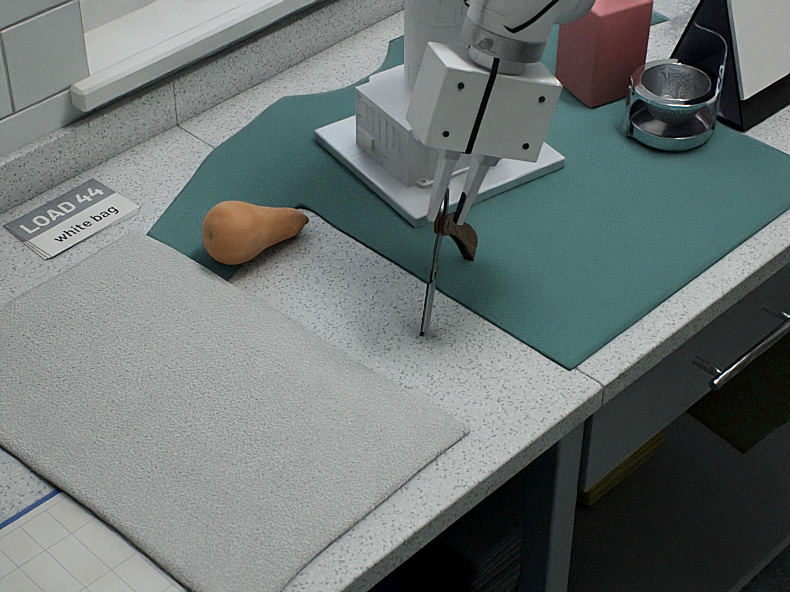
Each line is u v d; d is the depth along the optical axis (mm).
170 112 1858
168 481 1425
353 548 1369
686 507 2291
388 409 1494
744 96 1835
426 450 1453
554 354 1559
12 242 1702
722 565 2209
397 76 1787
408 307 1618
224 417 1489
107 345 1568
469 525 2104
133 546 1367
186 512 1396
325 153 1827
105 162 1817
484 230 1714
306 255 1684
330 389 1516
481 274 1655
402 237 1705
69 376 1533
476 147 1470
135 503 1402
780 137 1852
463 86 1433
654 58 1989
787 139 1849
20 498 1416
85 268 1660
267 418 1487
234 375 1533
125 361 1550
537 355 1561
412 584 2181
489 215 1734
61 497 1412
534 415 1495
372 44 2018
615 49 1858
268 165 1809
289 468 1437
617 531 2256
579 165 1807
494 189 1754
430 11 1667
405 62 1737
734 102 1899
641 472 2344
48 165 1758
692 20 1842
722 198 1756
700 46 1929
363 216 1734
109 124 1796
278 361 1548
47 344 1569
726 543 2240
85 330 1585
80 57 1742
